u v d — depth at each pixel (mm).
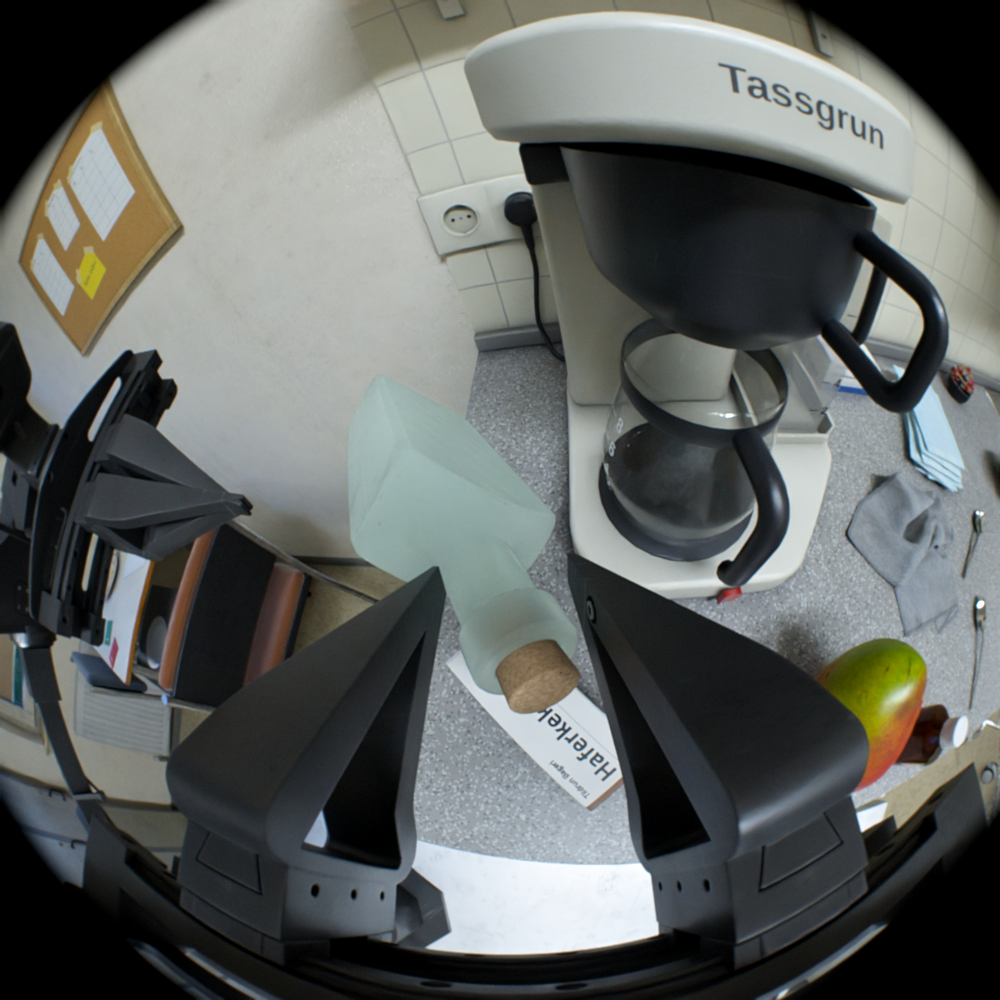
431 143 251
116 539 98
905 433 280
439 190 306
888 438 288
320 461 820
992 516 165
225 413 666
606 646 66
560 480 373
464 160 272
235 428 714
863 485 277
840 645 219
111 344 427
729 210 66
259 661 812
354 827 51
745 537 257
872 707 108
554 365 459
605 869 294
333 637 61
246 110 156
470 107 213
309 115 195
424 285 431
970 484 204
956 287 151
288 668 51
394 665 63
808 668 222
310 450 782
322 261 387
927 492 224
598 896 271
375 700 54
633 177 75
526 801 234
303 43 95
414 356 543
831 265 65
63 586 69
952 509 211
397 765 59
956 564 184
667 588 259
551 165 132
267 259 369
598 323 268
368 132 233
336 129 222
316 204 309
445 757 266
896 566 217
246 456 817
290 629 877
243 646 685
